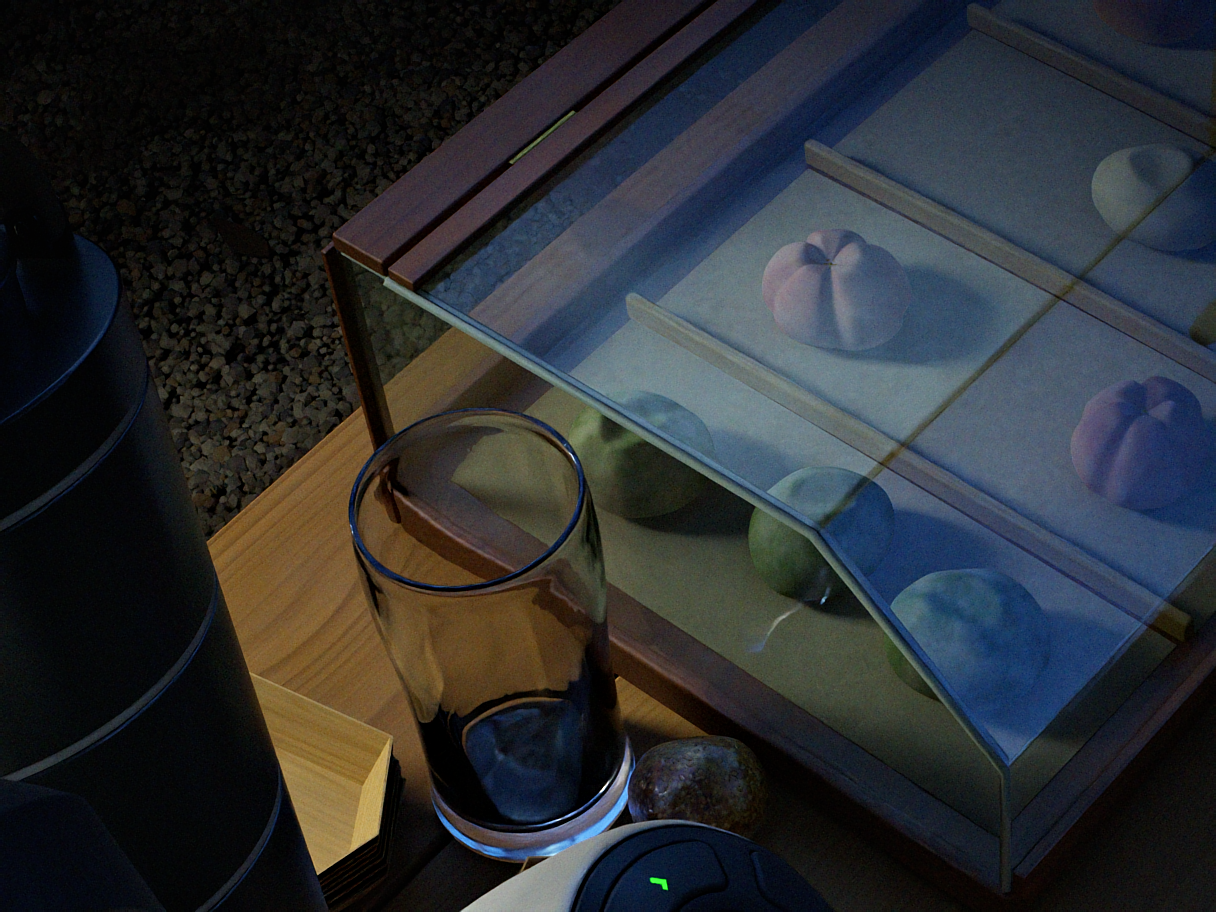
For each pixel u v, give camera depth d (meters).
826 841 0.985
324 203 2.425
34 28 2.579
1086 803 0.935
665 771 0.956
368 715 1.030
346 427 1.106
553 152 0.946
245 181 2.430
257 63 2.508
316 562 1.070
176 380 2.305
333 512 1.083
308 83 2.484
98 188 2.442
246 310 2.339
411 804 1.008
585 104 0.965
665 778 0.954
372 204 0.943
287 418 2.268
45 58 2.547
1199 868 0.967
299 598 1.062
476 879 0.989
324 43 2.515
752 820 0.960
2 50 2.560
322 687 1.039
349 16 2.532
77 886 0.463
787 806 0.994
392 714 1.030
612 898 0.469
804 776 0.976
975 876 0.944
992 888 0.942
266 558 1.074
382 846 0.957
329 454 1.099
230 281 2.384
